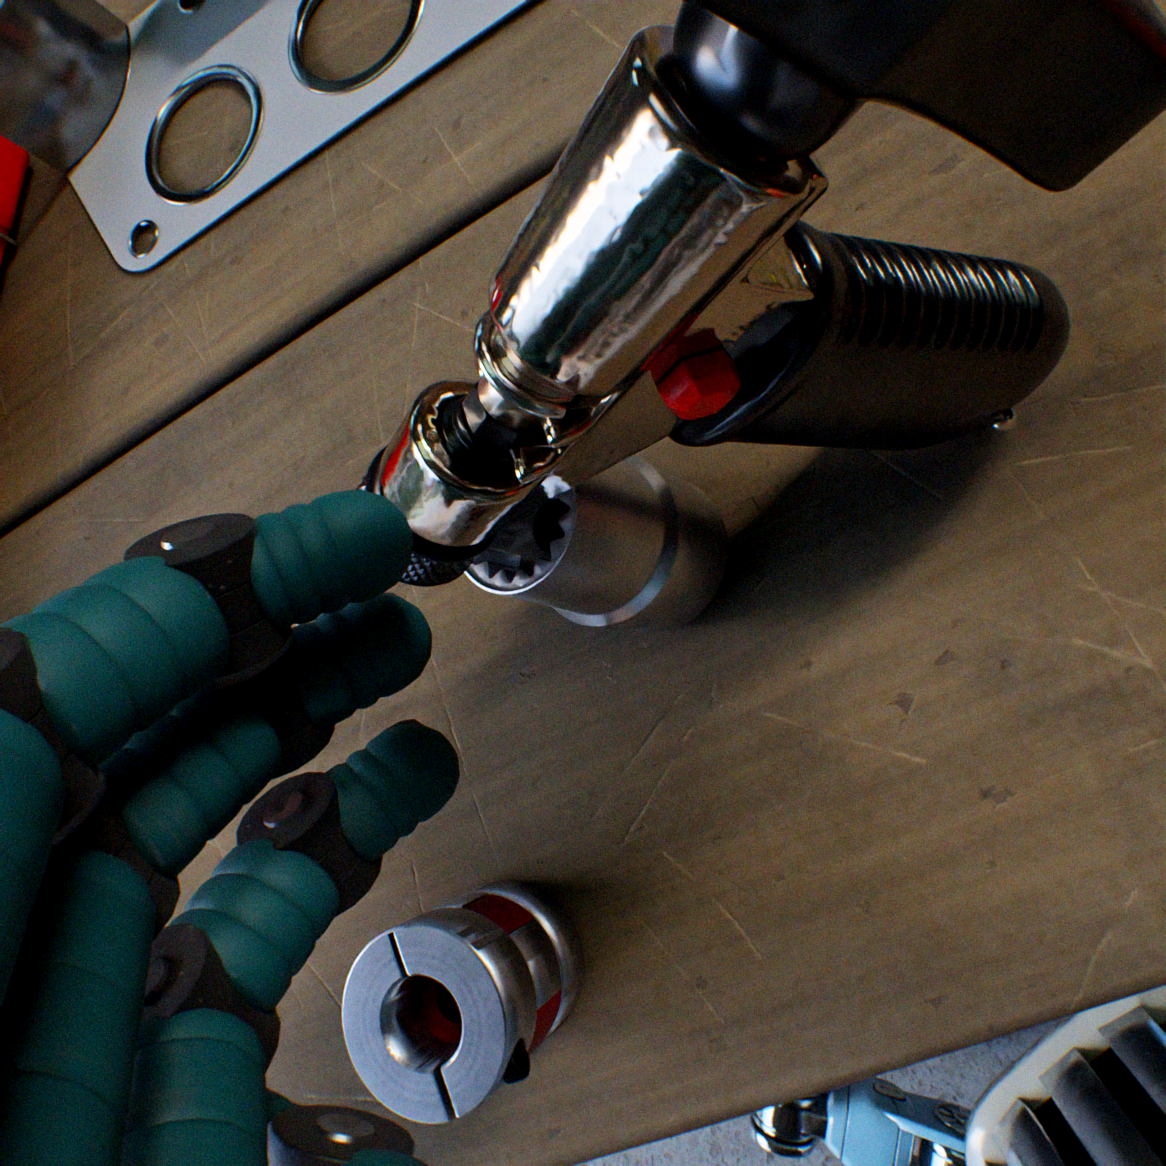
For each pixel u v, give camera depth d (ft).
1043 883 0.415
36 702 0.179
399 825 0.294
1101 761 0.413
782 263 0.264
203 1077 0.204
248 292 0.658
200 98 0.711
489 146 0.597
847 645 0.464
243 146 0.674
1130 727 0.411
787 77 0.169
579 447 0.312
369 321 0.611
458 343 0.581
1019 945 0.414
